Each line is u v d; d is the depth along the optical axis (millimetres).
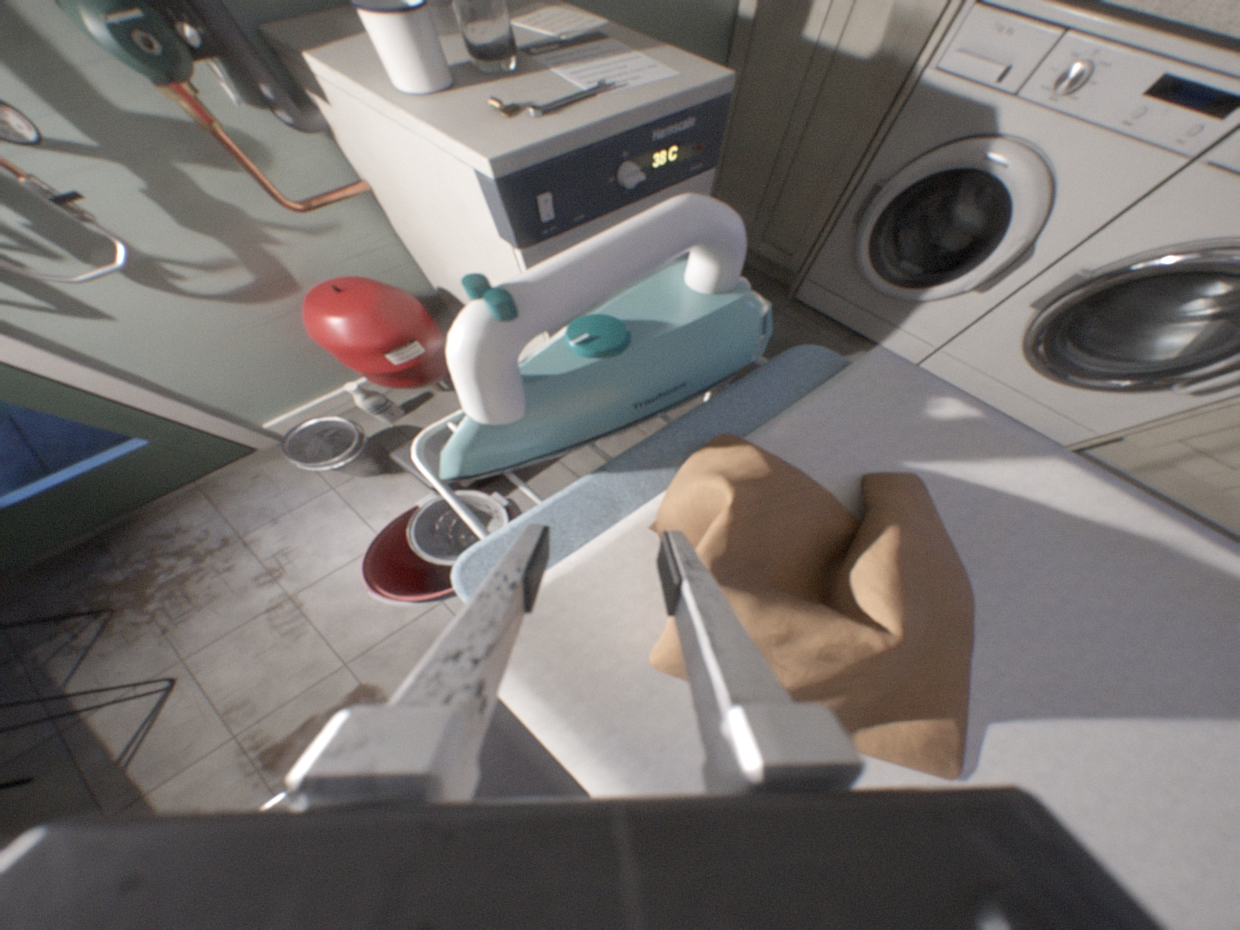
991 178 872
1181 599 231
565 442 268
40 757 880
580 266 169
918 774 194
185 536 1090
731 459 233
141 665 958
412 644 991
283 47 564
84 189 607
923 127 897
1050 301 966
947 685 208
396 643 991
